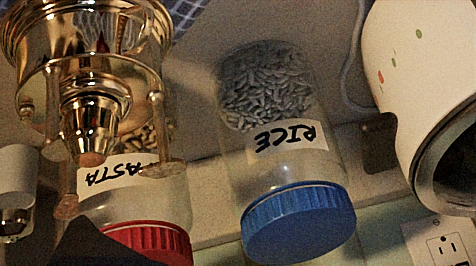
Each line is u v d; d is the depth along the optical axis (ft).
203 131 2.104
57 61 1.091
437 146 1.490
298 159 2.184
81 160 1.101
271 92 1.855
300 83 1.847
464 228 2.033
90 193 1.524
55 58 1.091
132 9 1.167
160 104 1.198
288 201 1.512
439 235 2.022
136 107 1.227
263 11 1.784
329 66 2.027
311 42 1.925
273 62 1.813
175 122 1.868
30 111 1.148
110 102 1.146
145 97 1.213
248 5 1.754
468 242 2.001
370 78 1.799
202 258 2.028
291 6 1.797
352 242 2.041
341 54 2.000
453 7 1.549
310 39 1.915
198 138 2.124
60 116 1.138
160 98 1.209
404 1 1.659
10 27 1.192
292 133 1.625
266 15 1.798
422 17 1.595
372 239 2.044
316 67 2.015
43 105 1.159
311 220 1.542
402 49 1.619
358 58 2.035
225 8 1.740
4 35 1.210
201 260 2.024
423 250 1.991
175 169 1.118
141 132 1.804
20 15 1.177
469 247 1.990
